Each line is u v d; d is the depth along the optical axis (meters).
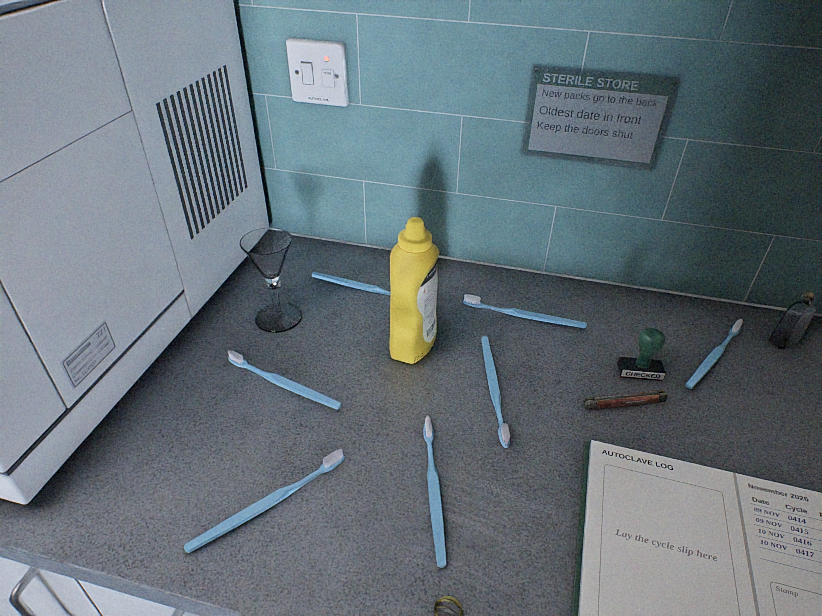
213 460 0.639
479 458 0.647
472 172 0.860
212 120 0.771
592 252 0.890
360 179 0.915
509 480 0.625
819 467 0.644
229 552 0.556
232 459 0.640
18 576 0.667
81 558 0.549
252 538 0.568
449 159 0.857
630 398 0.704
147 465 0.632
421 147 0.856
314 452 0.649
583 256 0.898
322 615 0.512
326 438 0.665
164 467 0.631
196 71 0.721
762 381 0.748
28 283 0.532
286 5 0.781
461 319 0.838
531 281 0.915
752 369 0.765
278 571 0.542
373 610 0.516
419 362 0.766
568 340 0.805
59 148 0.540
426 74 0.790
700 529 0.569
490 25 0.733
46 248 0.545
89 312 0.613
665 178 0.794
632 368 0.739
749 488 0.607
